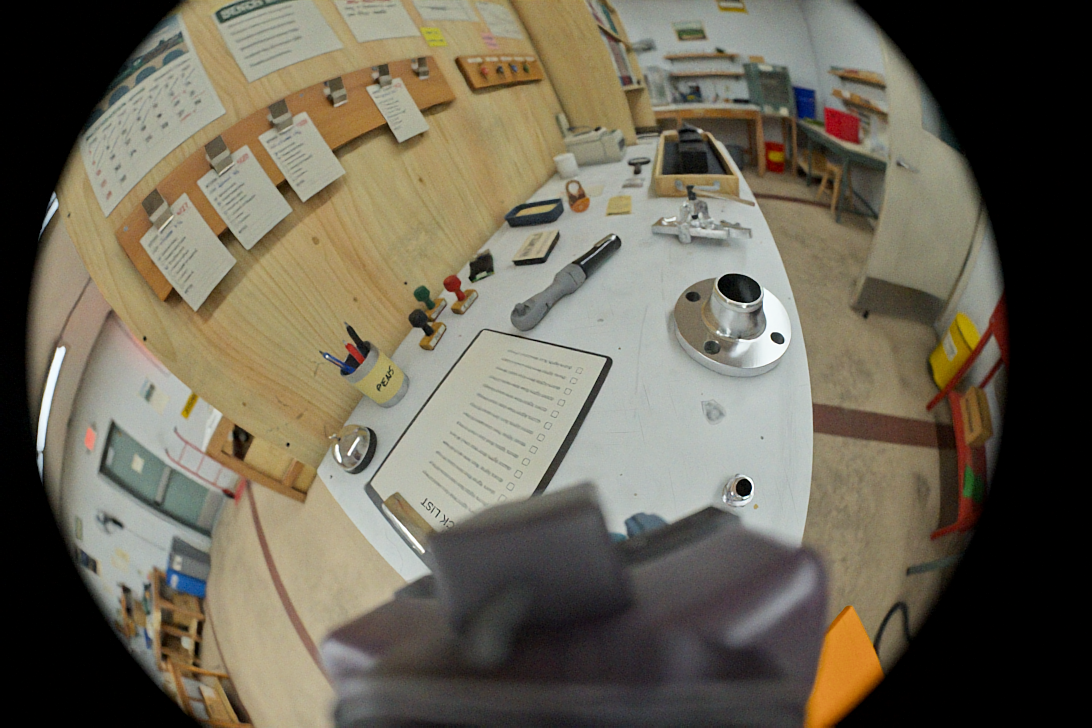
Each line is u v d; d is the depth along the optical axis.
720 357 0.243
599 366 0.319
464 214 0.624
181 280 0.178
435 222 0.561
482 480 0.283
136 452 1.026
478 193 0.647
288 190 0.297
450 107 0.503
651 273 0.389
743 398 0.223
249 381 0.302
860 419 0.581
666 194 0.520
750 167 2.200
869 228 0.946
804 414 0.178
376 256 0.465
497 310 0.477
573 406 0.300
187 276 0.186
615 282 0.407
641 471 0.230
